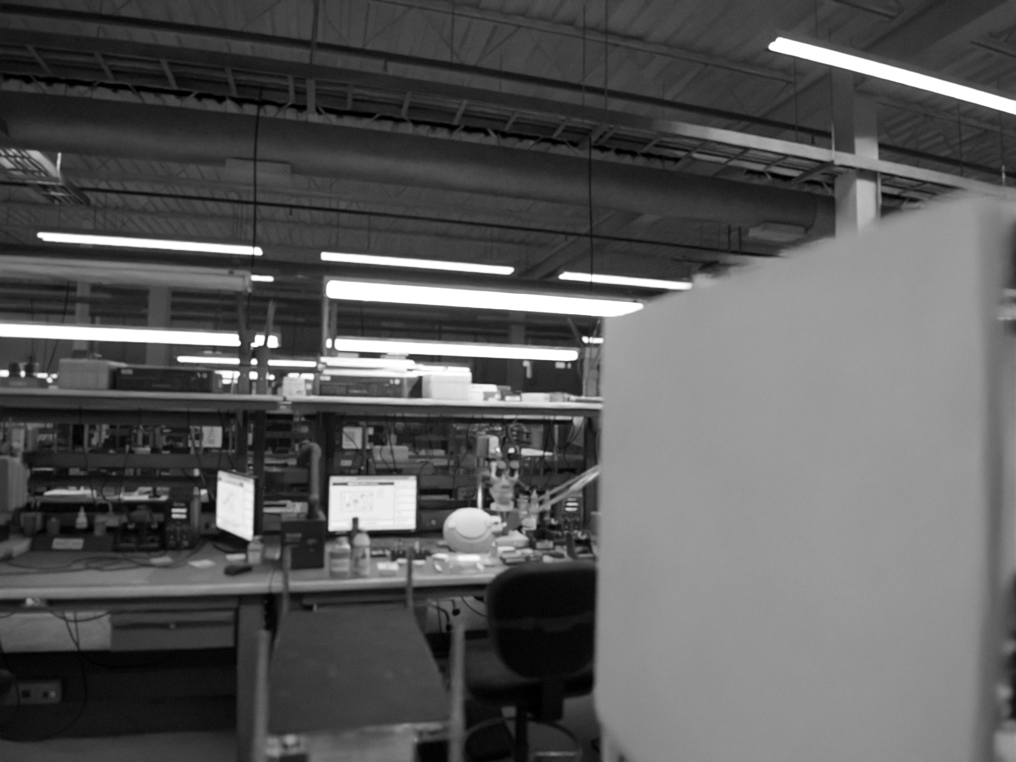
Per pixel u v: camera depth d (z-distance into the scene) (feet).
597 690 4.845
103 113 13.842
